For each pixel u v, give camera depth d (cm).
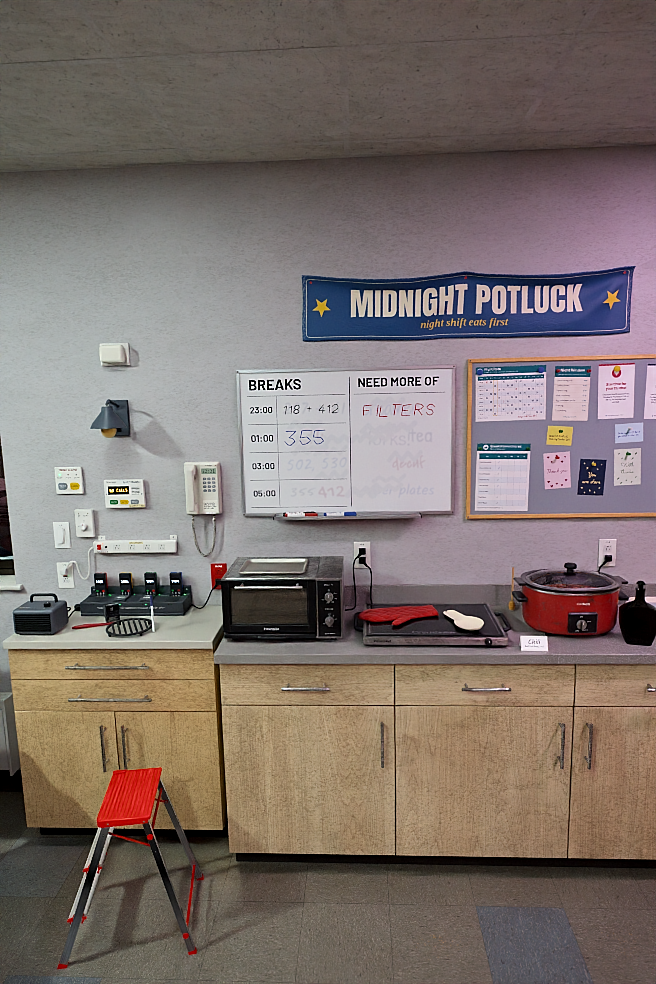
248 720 221.9
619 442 247.8
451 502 254.5
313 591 221.0
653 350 242.7
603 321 241.4
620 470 249.5
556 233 237.7
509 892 222.4
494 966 193.9
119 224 245.2
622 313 240.6
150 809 198.0
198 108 194.4
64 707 237.9
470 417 248.6
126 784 211.3
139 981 191.6
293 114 200.0
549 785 220.1
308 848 228.8
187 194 242.1
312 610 222.1
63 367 255.2
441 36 158.3
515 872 231.6
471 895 221.5
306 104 193.4
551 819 222.2
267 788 225.8
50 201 245.1
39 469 262.6
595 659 209.9
